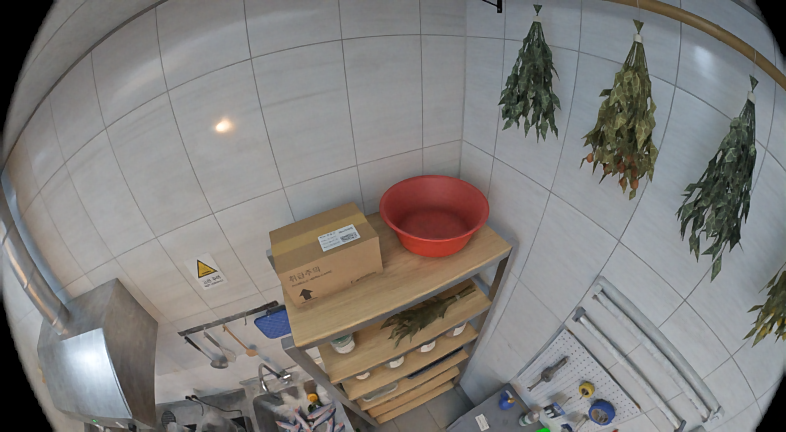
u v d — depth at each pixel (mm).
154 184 507
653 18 219
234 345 989
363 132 780
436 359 1107
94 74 222
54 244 259
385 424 1682
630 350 484
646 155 333
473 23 675
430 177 930
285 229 679
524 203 790
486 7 597
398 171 926
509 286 988
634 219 445
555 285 749
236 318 905
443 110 869
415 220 919
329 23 543
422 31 667
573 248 649
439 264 760
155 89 389
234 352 1013
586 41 396
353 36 594
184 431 745
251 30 457
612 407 505
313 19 517
